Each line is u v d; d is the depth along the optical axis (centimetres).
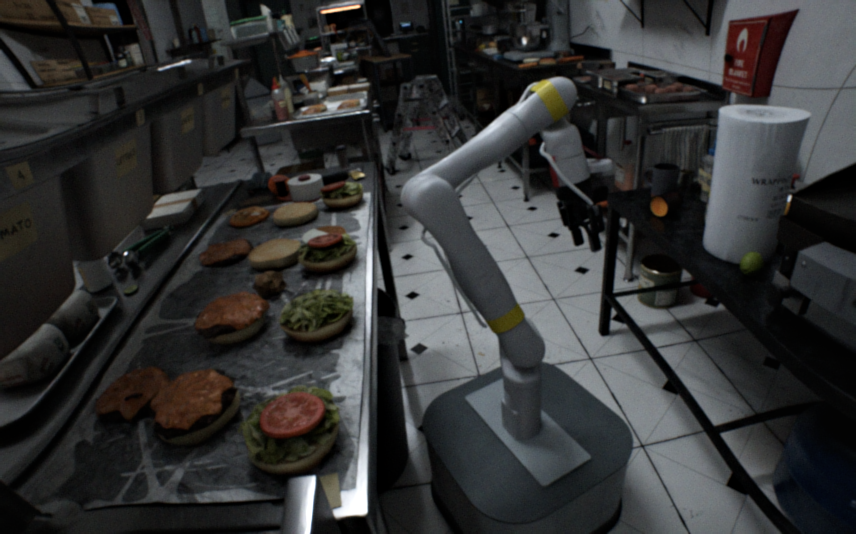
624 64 276.1
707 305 205.7
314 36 929.4
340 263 91.0
